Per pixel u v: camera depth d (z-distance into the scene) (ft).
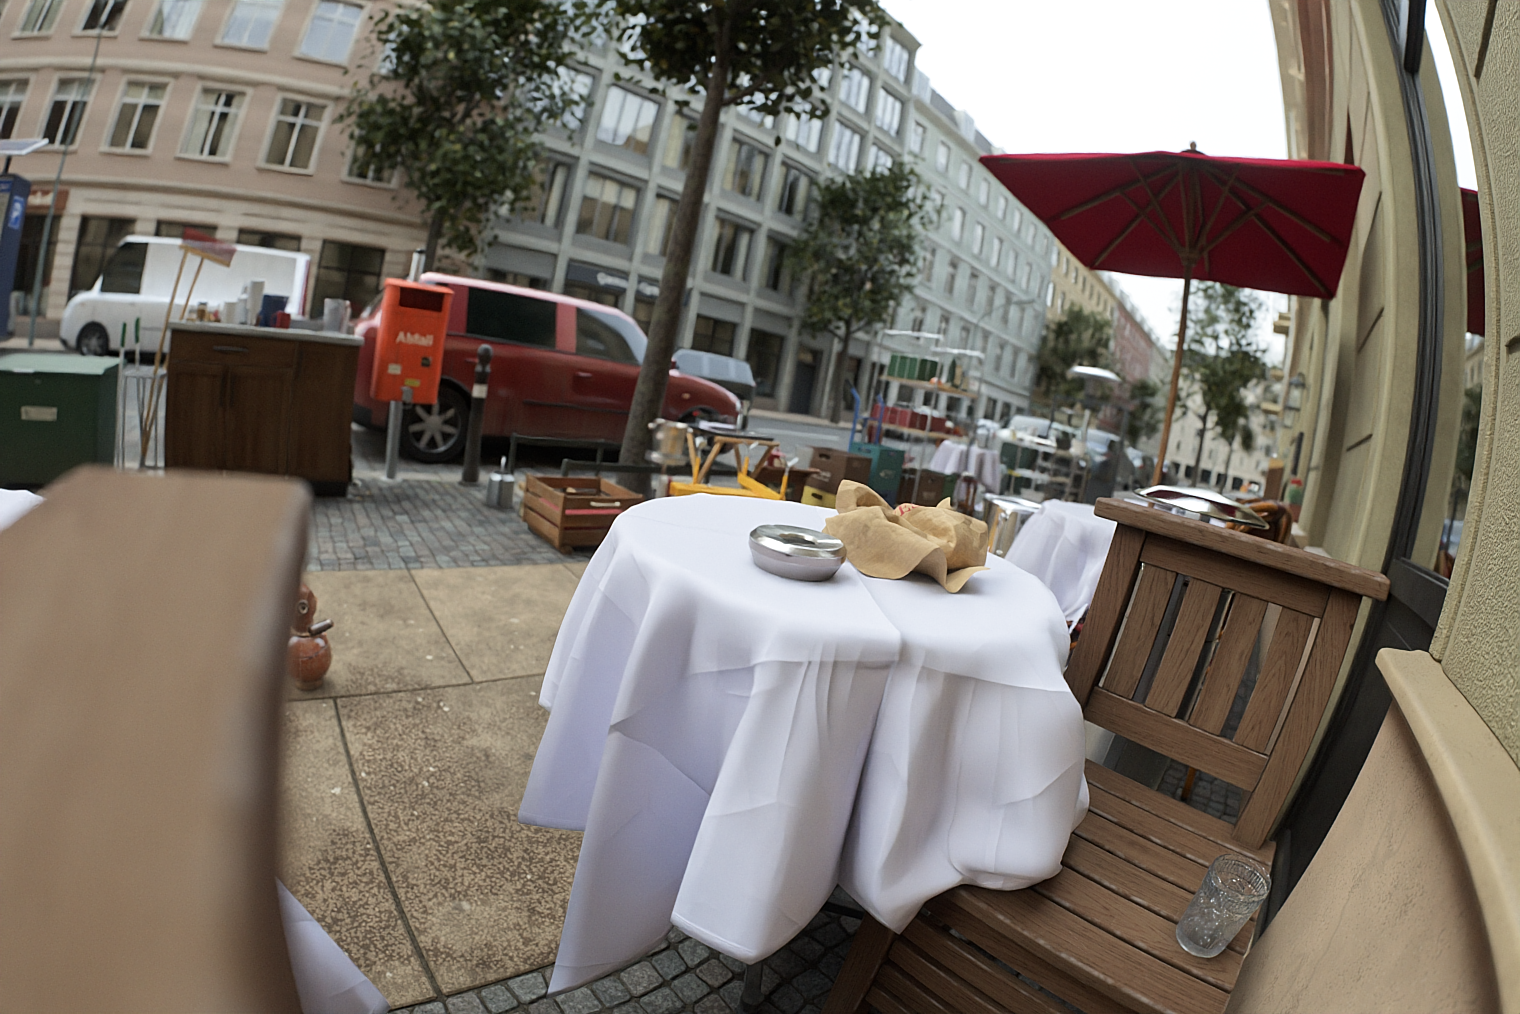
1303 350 21.623
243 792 0.166
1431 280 2.784
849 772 1.846
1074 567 5.736
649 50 12.756
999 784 1.794
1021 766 1.753
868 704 1.842
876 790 1.861
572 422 16.295
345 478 9.434
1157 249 8.999
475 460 12.531
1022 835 1.718
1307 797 3.395
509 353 14.663
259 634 0.275
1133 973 1.359
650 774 2.052
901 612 2.038
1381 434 3.394
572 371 15.967
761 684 1.754
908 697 1.797
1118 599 2.890
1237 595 2.456
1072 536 5.698
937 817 1.897
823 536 2.433
